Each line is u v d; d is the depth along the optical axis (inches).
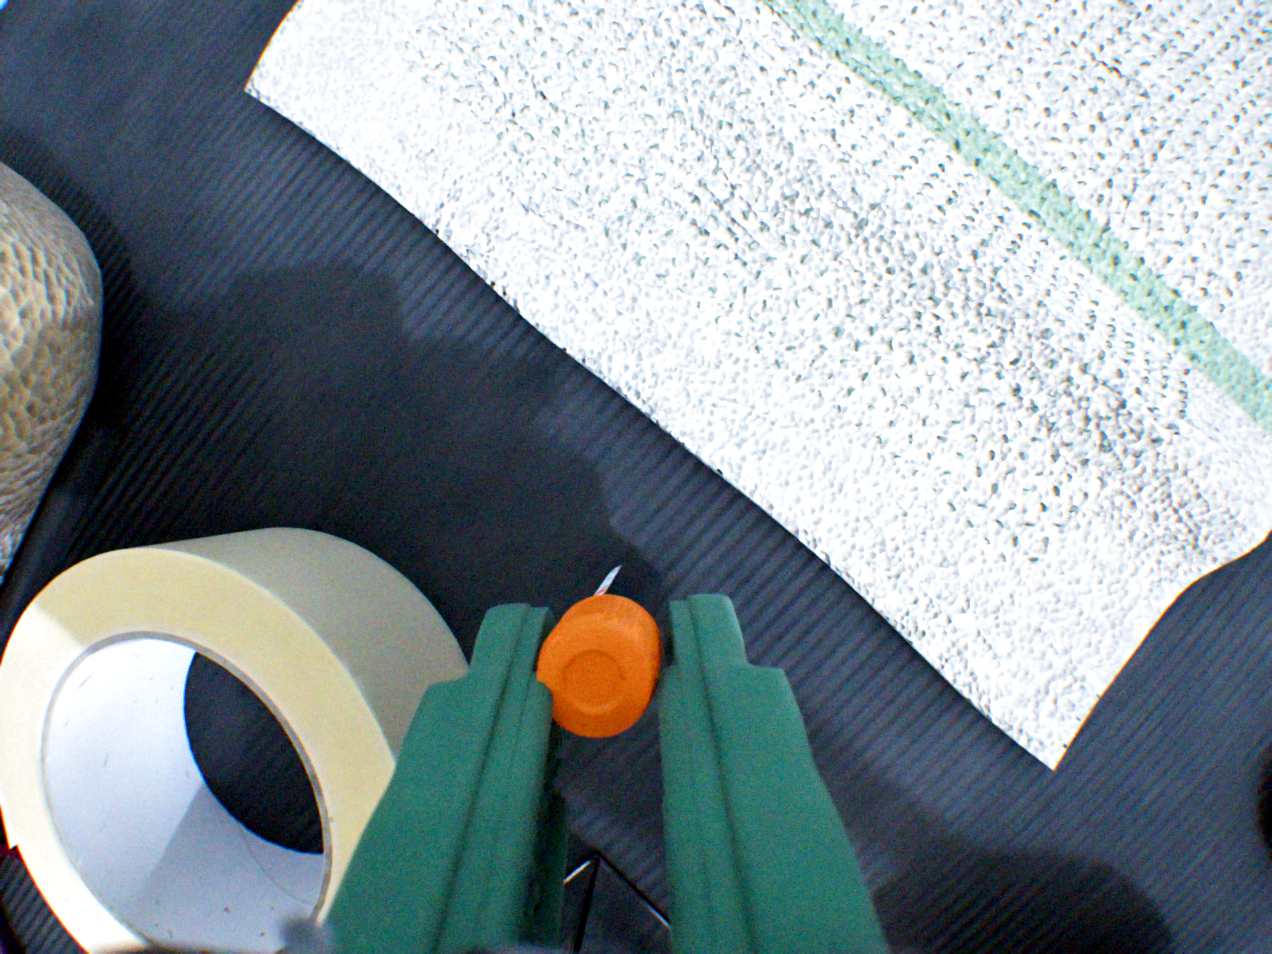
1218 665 5.91
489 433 6.70
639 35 6.39
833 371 6.18
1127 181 5.88
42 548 6.84
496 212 6.50
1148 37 5.74
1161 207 5.84
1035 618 5.94
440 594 6.75
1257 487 5.30
